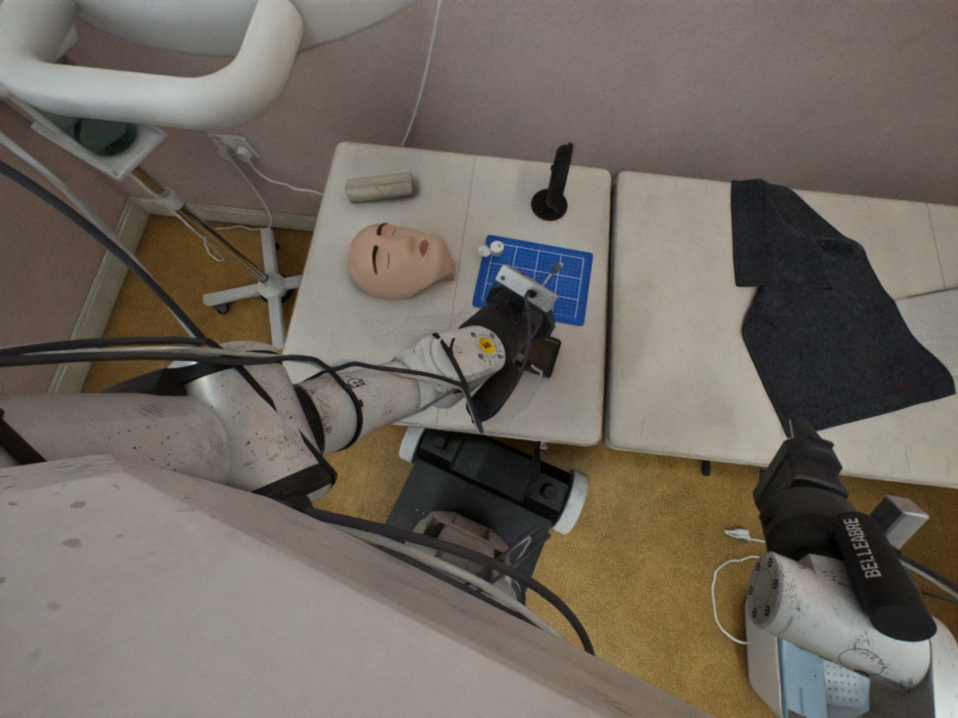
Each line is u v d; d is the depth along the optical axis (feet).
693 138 3.205
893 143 3.049
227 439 0.824
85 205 0.652
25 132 3.820
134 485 0.183
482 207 2.874
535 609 4.062
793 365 2.588
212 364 0.865
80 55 3.091
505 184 2.930
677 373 2.573
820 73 2.613
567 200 2.903
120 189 4.797
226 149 3.820
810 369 2.582
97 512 0.165
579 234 2.830
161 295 0.759
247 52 0.387
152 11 0.422
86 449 0.565
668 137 3.222
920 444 2.481
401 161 2.966
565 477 3.795
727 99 2.856
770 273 2.704
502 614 0.435
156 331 4.766
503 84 2.935
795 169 3.391
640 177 2.969
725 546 4.254
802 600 1.007
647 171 3.596
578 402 2.510
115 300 4.850
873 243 2.857
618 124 3.156
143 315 4.816
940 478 2.439
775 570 1.078
